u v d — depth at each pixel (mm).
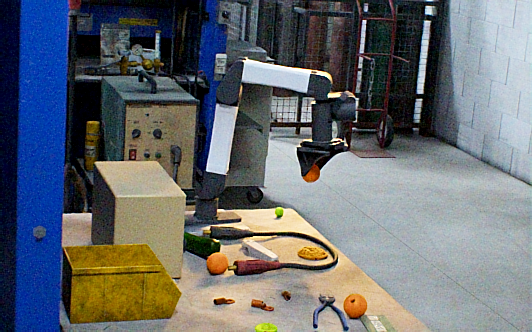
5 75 2137
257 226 3057
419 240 5982
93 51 5886
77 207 4807
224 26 5024
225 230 2902
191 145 4310
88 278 2269
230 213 3077
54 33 1782
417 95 8660
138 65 4909
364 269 5437
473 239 6077
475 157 8128
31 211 1846
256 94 6212
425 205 6696
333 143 2915
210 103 5101
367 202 6662
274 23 9895
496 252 5875
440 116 8639
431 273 5455
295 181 7025
